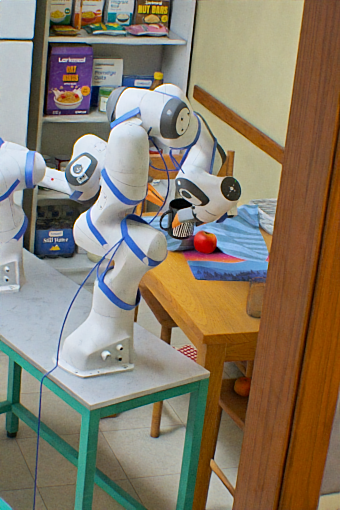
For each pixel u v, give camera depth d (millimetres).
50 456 3922
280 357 1556
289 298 1526
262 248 3823
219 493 3816
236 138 4631
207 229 3847
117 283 3005
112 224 2986
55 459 3908
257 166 4458
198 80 4977
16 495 3685
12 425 3985
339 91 1380
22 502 3653
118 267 2986
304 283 1484
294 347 1516
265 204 4093
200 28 4934
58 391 3010
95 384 2997
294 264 1509
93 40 4854
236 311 3349
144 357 3165
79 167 3624
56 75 4892
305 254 1479
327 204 1432
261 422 1619
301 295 1493
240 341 3233
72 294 3498
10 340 3177
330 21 1392
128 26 5074
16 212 3421
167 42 4966
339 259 1451
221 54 4737
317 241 1449
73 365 3045
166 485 3830
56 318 3334
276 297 1562
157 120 2909
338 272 1458
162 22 5121
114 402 2944
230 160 4243
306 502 1585
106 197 2946
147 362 3140
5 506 3388
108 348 3048
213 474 3920
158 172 4162
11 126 4484
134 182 2917
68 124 5255
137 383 3025
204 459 3372
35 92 4930
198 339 3335
